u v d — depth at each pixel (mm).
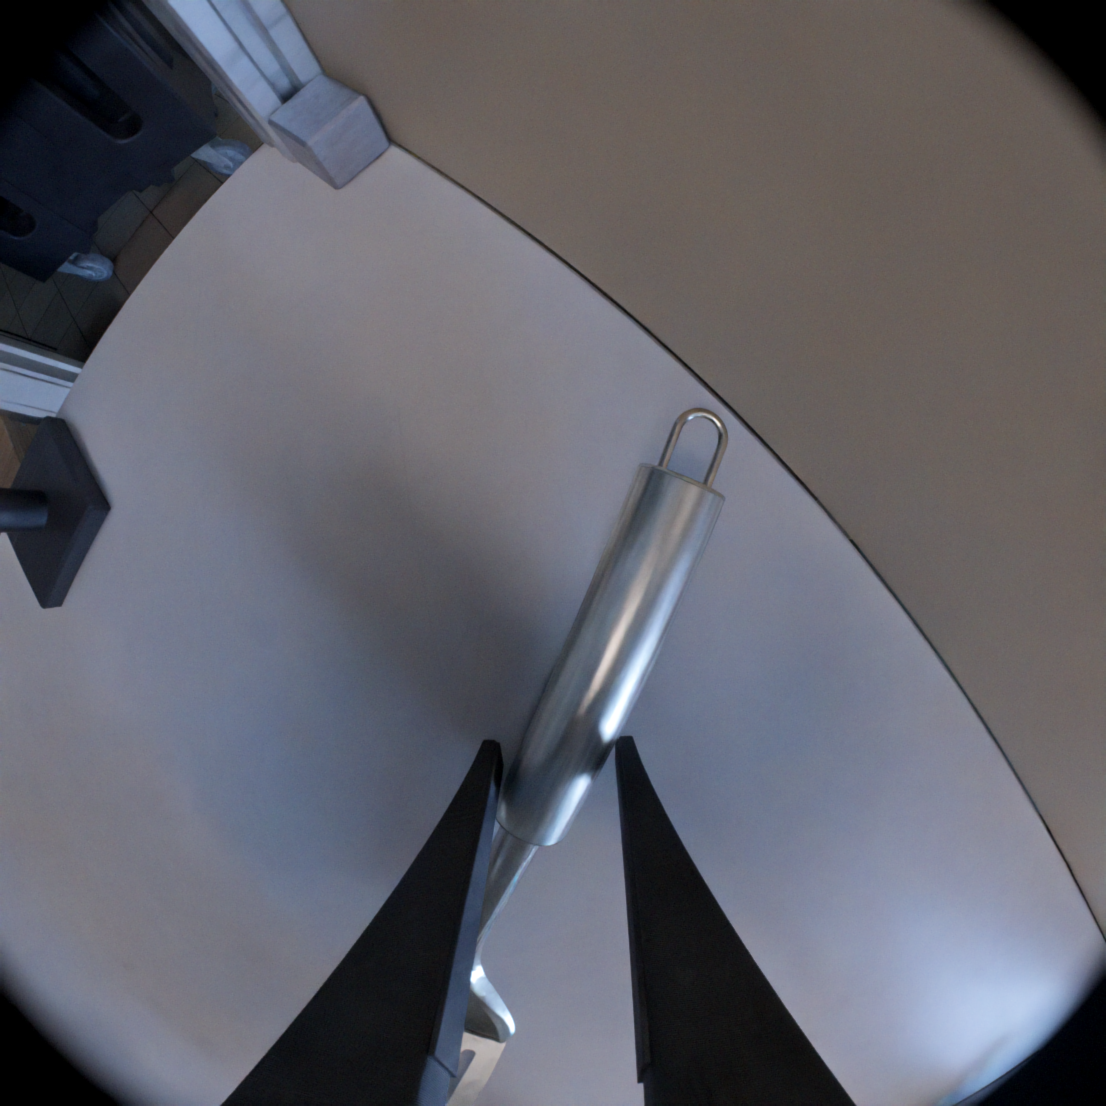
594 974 140
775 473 133
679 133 60
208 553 146
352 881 145
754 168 56
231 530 146
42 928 167
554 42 57
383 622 142
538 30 56
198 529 147
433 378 140
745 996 56
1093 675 63
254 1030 154
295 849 147
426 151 130
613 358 136
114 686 152
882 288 56
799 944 134
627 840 95
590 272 130
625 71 55
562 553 138
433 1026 57
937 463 74
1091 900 116
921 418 69
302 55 104
